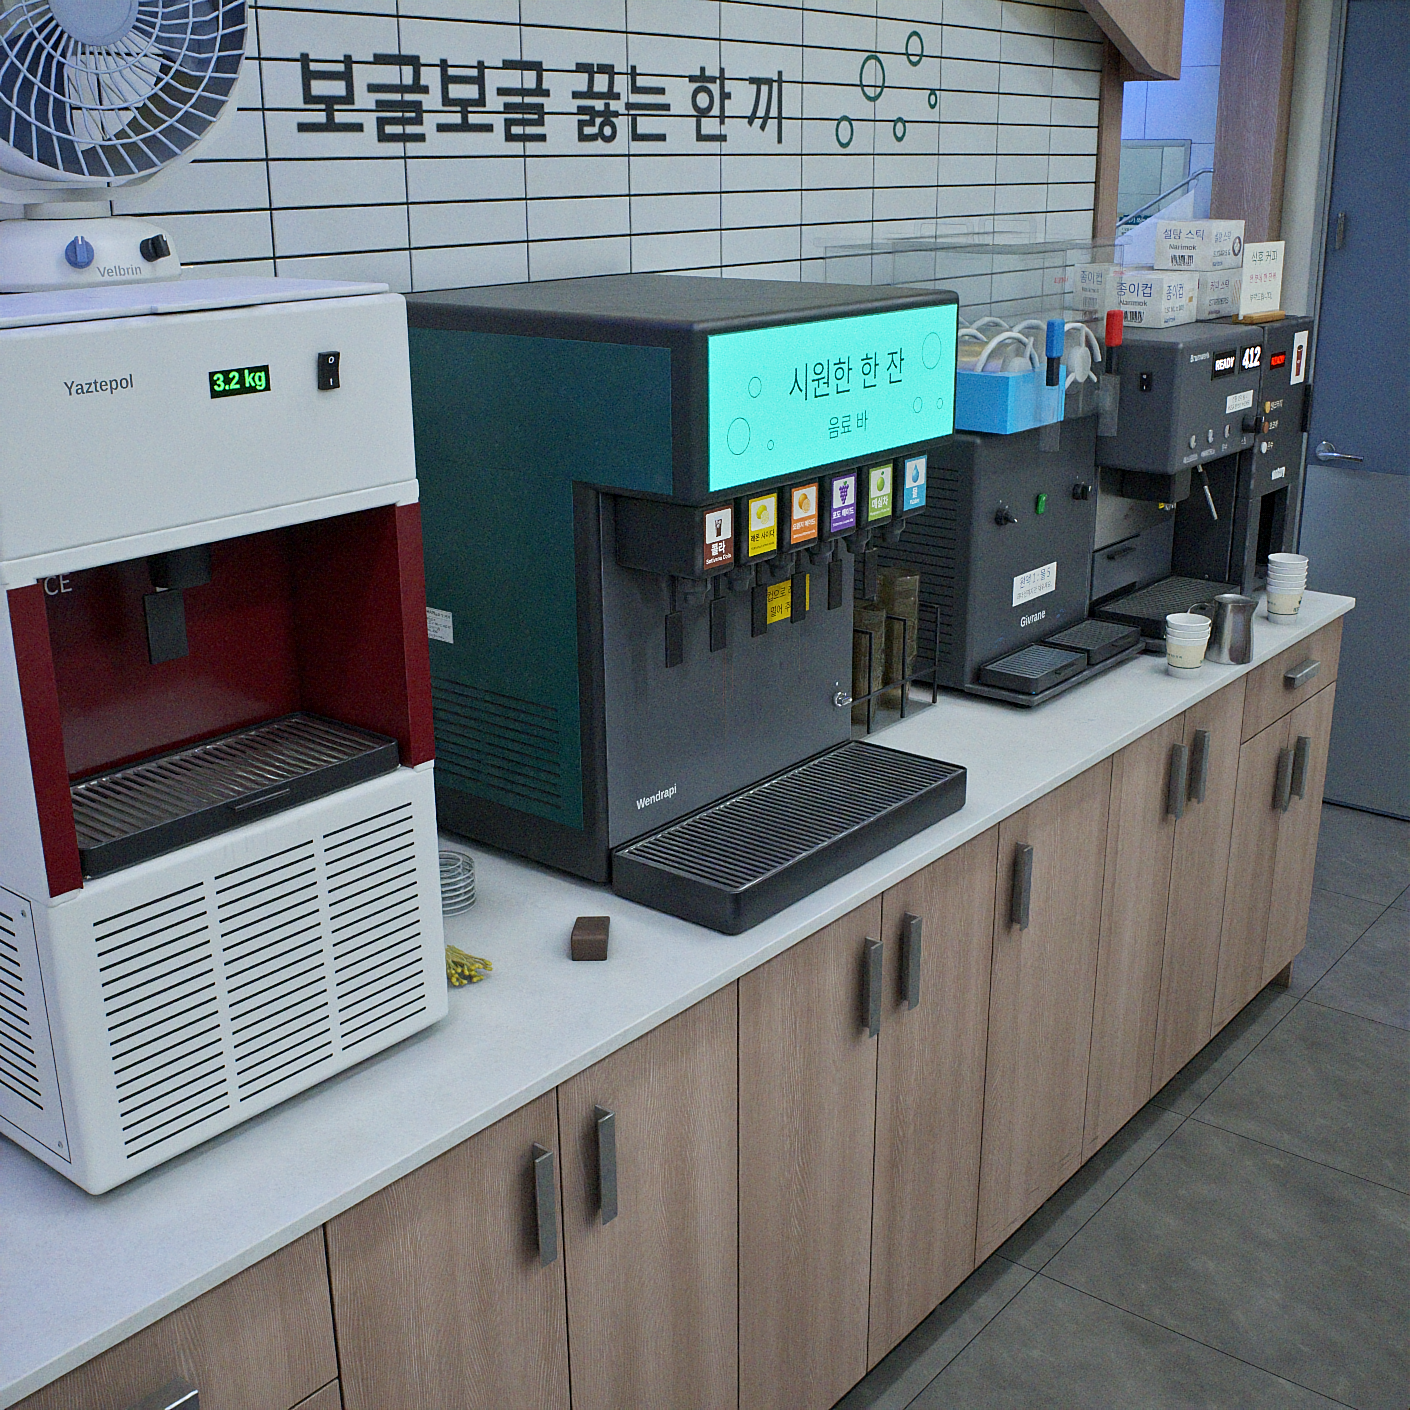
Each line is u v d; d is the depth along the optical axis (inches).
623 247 96.78
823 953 80.85
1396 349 168.94
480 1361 66.33
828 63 108.45
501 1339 67.11
